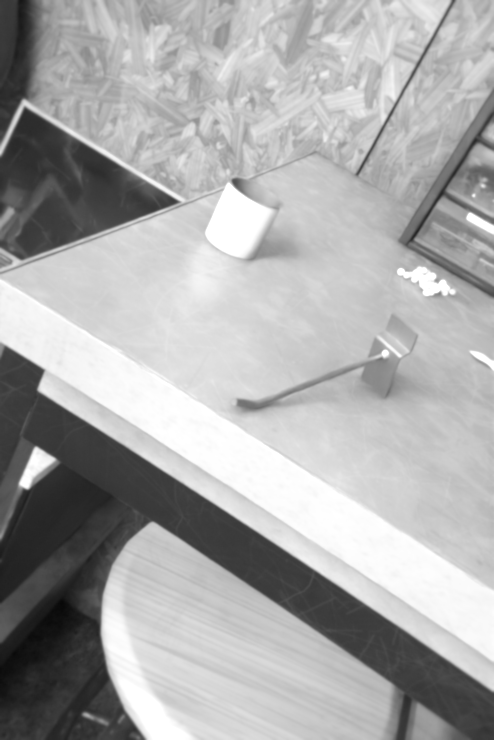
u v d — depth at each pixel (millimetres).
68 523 1013
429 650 406
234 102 948
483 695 405
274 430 384
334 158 933
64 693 1250
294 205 714
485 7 828
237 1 905
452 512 399
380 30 867
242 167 974
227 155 975
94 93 1003
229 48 926
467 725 416
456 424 487
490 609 361
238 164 975
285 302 522
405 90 891
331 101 910
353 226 747
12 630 788
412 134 894
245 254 548
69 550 898
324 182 832
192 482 414
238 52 925
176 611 706
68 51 994
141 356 383
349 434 415
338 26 879
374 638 415
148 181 958
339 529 373
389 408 463
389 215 845
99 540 940
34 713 1206
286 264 581
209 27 925
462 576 360
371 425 435
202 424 376
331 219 732
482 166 871
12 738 1165
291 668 716
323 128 924
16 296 383
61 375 393
